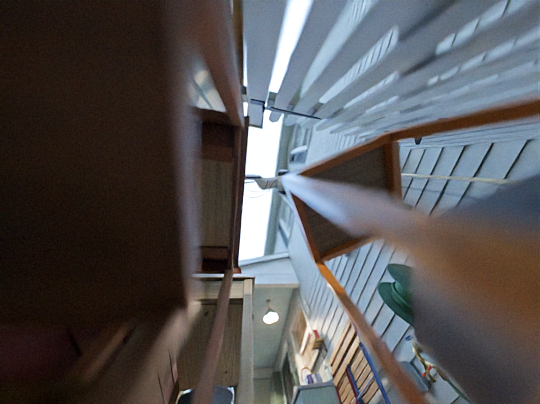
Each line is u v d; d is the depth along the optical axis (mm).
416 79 354
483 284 54
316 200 201
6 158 81
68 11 66
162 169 93
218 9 111
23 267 103
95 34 70
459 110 463
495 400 132
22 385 101
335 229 496
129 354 93
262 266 3293
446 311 146
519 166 637
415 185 1049
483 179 671
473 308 119
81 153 85
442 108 464
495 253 53
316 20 249
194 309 145
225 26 133
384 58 311
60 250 102
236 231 654
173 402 783
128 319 130
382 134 403
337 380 1429
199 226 553
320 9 231
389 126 707
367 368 1109
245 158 556
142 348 97
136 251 110
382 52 1429
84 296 117
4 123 76
